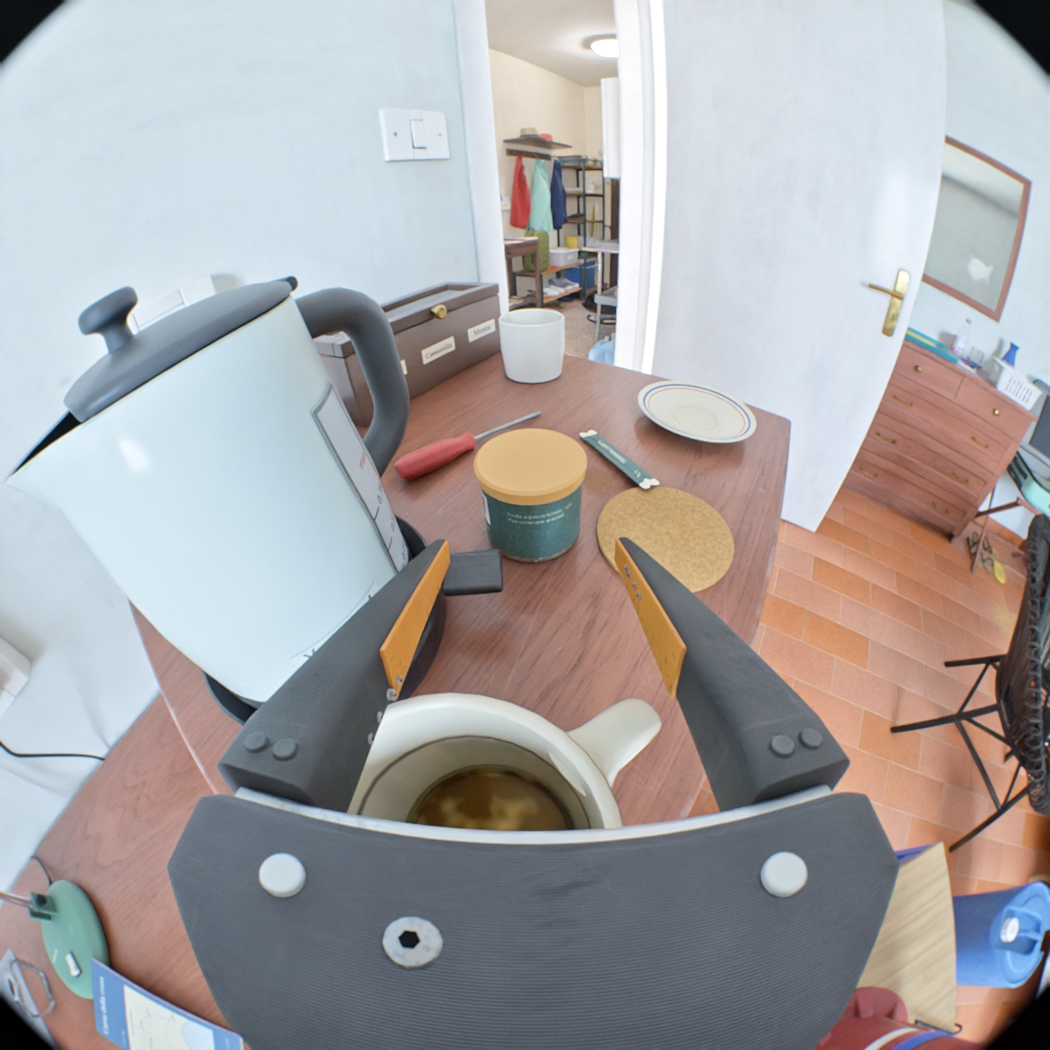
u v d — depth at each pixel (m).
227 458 0.091
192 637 0.109
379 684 0.080
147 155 0.138
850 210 0.643
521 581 0.237
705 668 0.072
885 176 0.495
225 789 0.144
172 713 0.172
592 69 2.109
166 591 0.095
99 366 0.070
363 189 0.348
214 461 0.088
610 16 1.100
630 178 0.999
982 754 0.610
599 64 1.973
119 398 0.065
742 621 0.204
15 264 0.088
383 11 0.182
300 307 0.140
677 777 0.151
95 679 0.265
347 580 0.142
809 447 1.234
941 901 0.140
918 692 0.865
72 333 0.169
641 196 1.029
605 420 0.359
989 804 0.477
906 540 1.342
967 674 0.836
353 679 0.071
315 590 0.129
